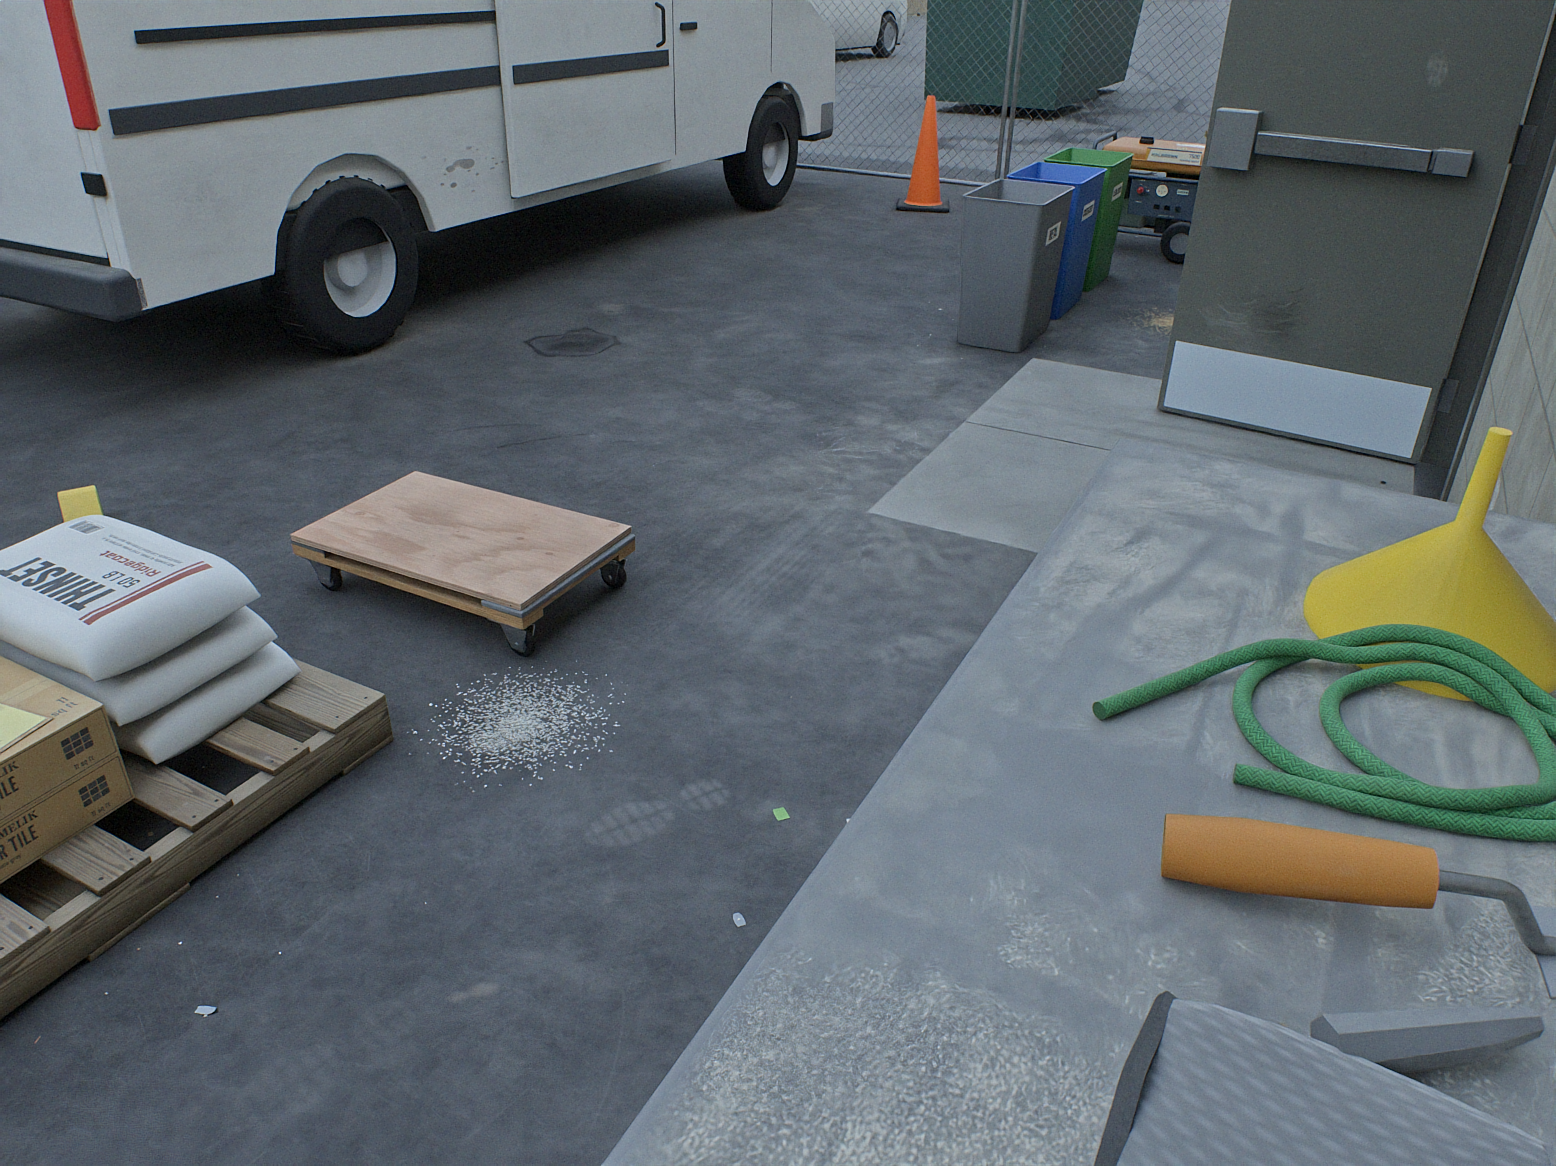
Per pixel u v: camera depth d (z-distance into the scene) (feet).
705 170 29.006
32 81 11.420
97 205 11.792
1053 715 1.849
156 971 5.993
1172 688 1.886
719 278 19.186
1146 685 1.871
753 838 7.012
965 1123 1.193
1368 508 2.579
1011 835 1.594
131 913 6.198
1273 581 2.263
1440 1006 1.331
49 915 6.256
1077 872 1.530
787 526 10.857
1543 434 6.193
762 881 6.685
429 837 6.969
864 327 16.752
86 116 11.206
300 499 11.242
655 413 13.477
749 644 8.990
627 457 12.287
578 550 9.169
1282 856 1.422
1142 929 1.439
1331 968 1.383
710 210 24.372
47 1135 5.120
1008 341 15.739
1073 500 11.480
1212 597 2.200
